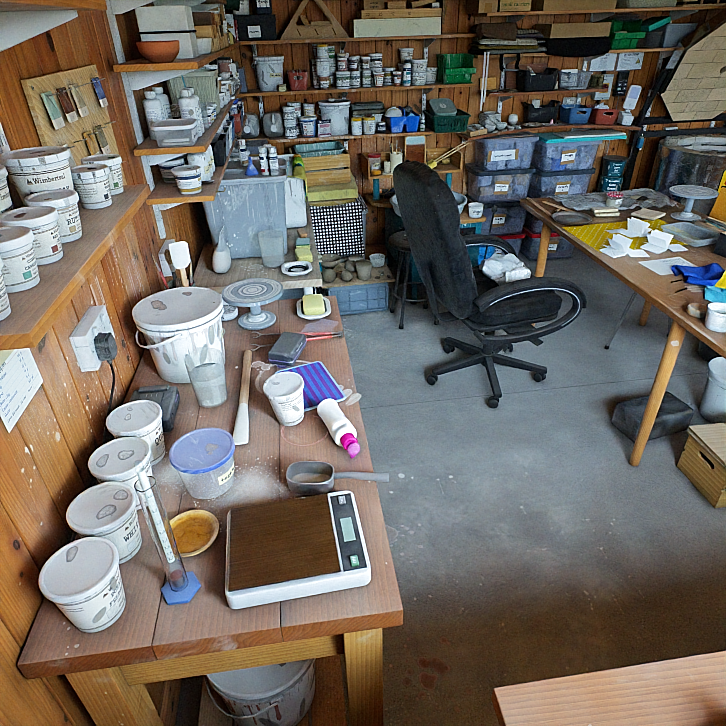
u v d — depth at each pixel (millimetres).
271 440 1225
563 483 2238
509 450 2417
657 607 1761
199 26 2013
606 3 3391
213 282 2222
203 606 879
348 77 3466
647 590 1814
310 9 3445
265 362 1508
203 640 836
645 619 1727
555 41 3464
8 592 812
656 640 1669
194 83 2101
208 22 2011
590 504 2138
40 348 979
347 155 3566
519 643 1672
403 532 2046
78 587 787
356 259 3596
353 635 938
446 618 1748
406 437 2511
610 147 4190
